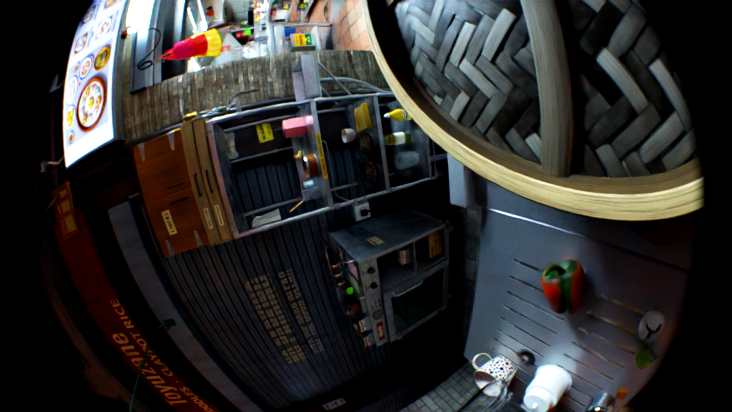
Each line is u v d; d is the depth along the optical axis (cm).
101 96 59.1
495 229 40.5
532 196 13.0
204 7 331.2
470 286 164.1
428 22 17.3
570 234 25.8
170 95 98.6
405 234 147.2
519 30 10.1
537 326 32.9
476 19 12.6
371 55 160.1
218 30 229.5
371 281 130.8
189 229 87.5
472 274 159.7
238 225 104.4
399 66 23.7
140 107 87.5
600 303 20.2
